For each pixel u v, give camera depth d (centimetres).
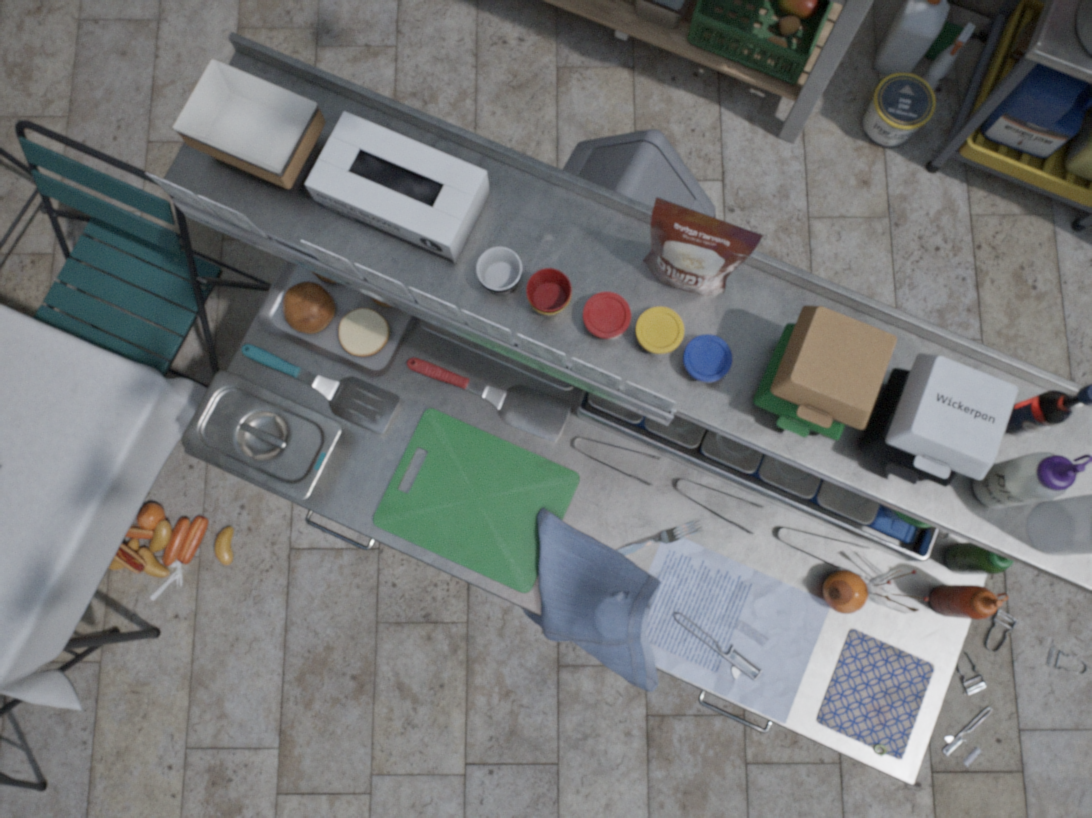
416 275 118.7
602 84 273.5
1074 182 252.4
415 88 273.2
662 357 116.5
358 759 236.0
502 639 241.9
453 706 238.6
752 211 265.6
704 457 159.5
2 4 278.6
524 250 119.3
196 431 154.7
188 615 243.1
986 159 251.1
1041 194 266.6
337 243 119.5
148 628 242.5
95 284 213.9
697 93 272.9
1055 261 262.6
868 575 156.5
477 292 118.2
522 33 276.7
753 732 237.3
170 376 255.9
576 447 160.8
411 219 113.2
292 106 116.4
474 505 157.6
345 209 116.7
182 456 251.5
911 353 116.6
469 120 271.2
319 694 239.2
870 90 273.0
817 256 262.8
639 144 178.6
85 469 176.0
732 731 237.4
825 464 113.8
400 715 238.1
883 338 100.7
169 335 211.5
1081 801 234.0
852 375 99.9
